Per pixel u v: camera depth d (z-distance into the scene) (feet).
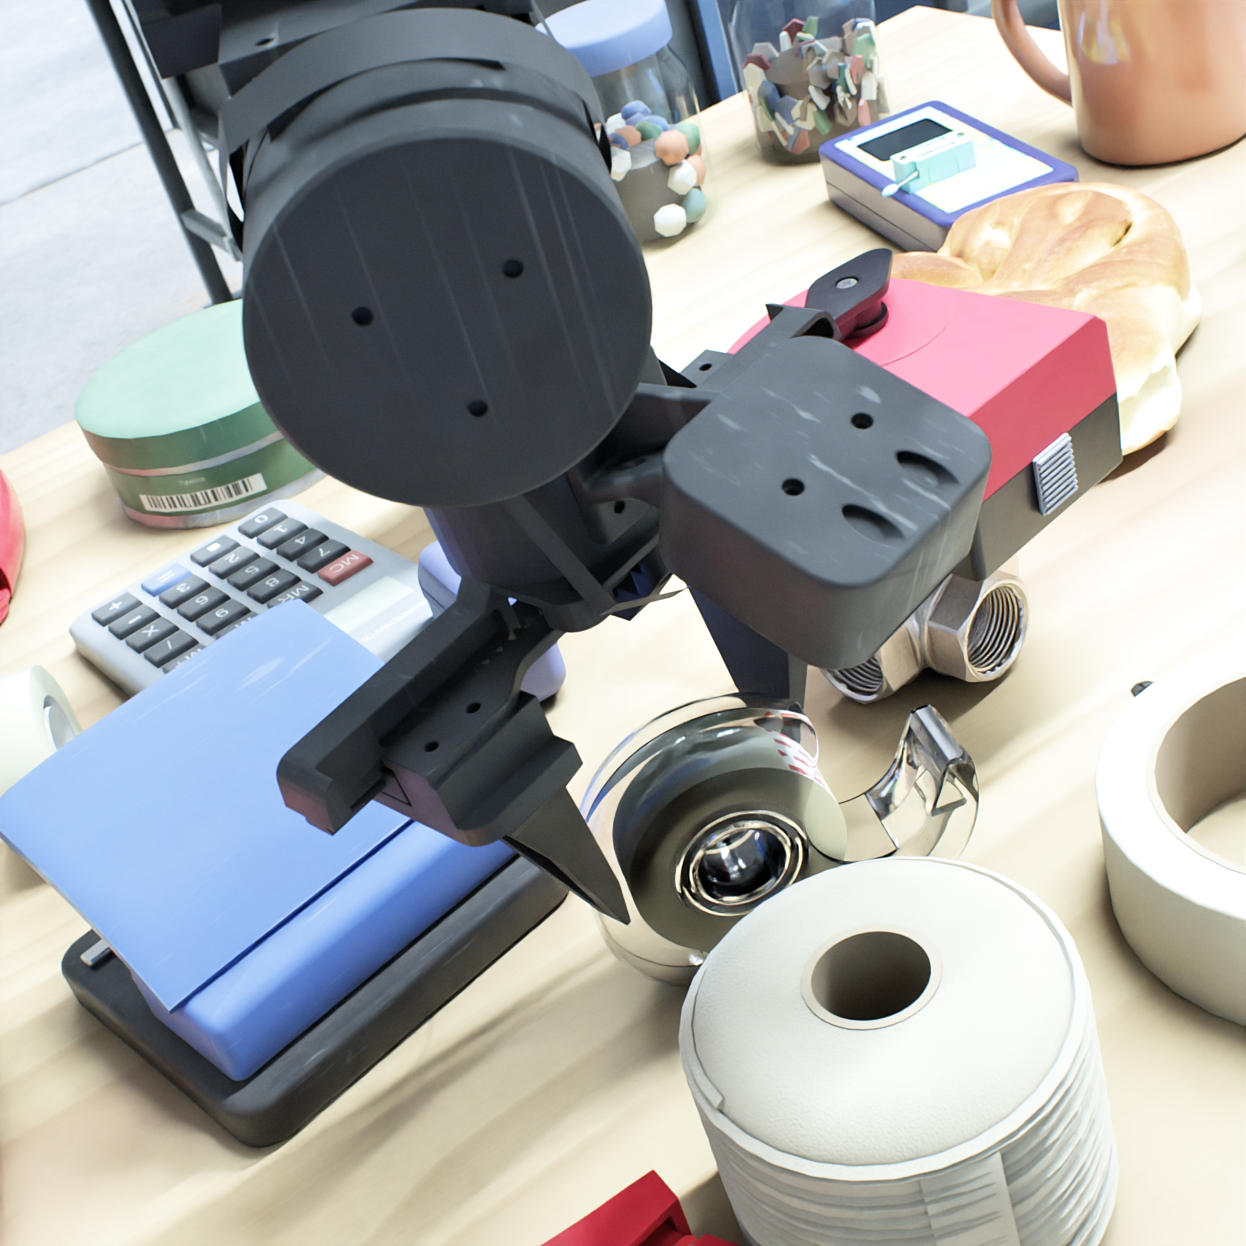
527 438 0.961
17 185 14.116
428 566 1.927
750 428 1.084
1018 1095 1.131
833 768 1.746
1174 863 1.373
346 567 2.163
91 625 2.258
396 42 0.889
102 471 2.709
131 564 2.451
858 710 1.805
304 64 0.898
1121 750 1.485
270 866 1.589
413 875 1.598
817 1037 1.180
